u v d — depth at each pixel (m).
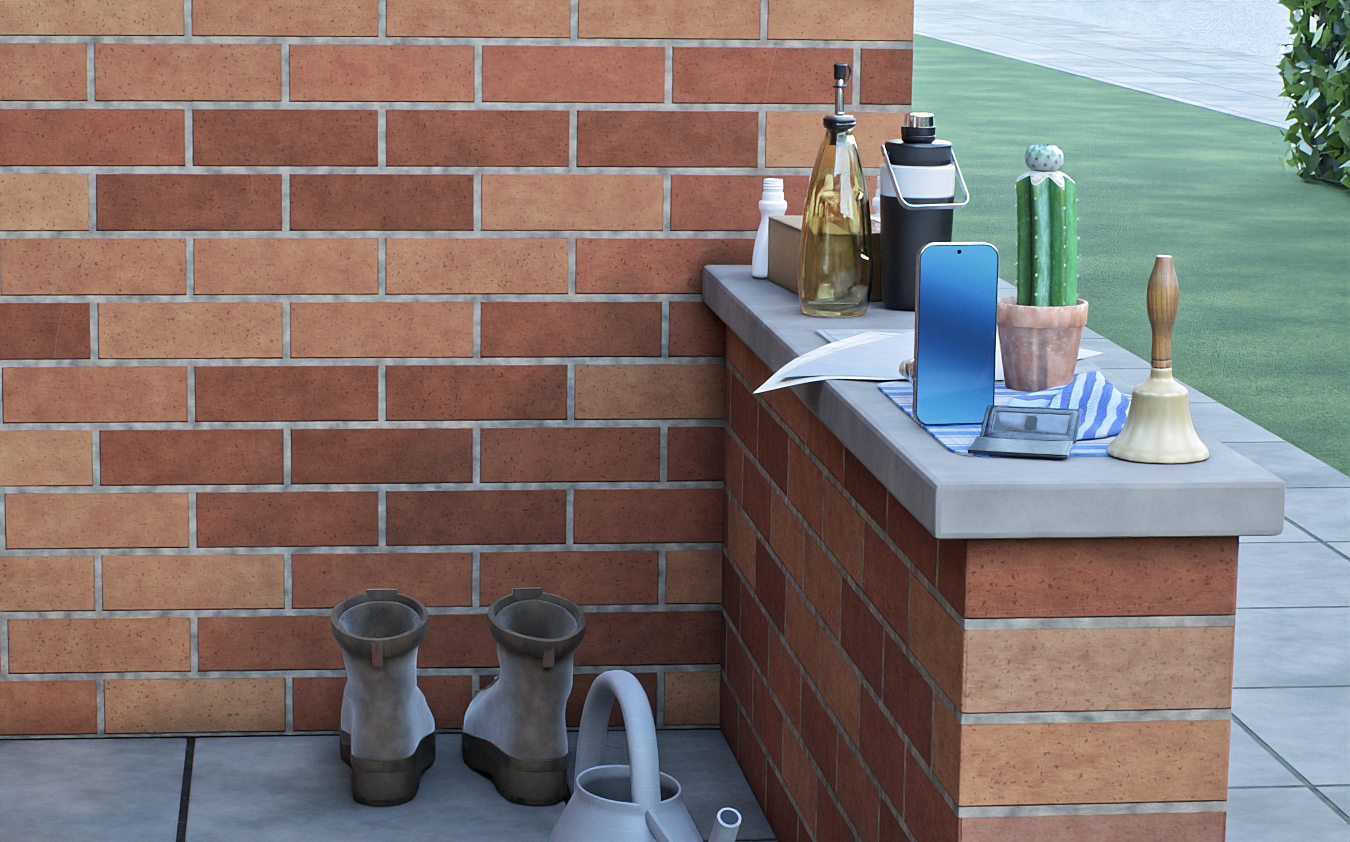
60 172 3.766
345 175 3.805
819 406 3.020
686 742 3.901
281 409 3.843
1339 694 4.174
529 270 3.850
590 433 3.891
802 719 3.323
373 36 3.782
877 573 2.894
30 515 3.828
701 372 3.894
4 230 3.769
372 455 3.865
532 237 3.843
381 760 3.602
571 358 3.873
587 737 3.075
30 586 3.843
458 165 3.819
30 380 3.802
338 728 3.915
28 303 3.787
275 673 3.895
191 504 3.849
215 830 3.512
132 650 3.870
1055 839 2.564
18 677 3.859
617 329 3.874
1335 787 3.740
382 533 3.882
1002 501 2.491
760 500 3.609
